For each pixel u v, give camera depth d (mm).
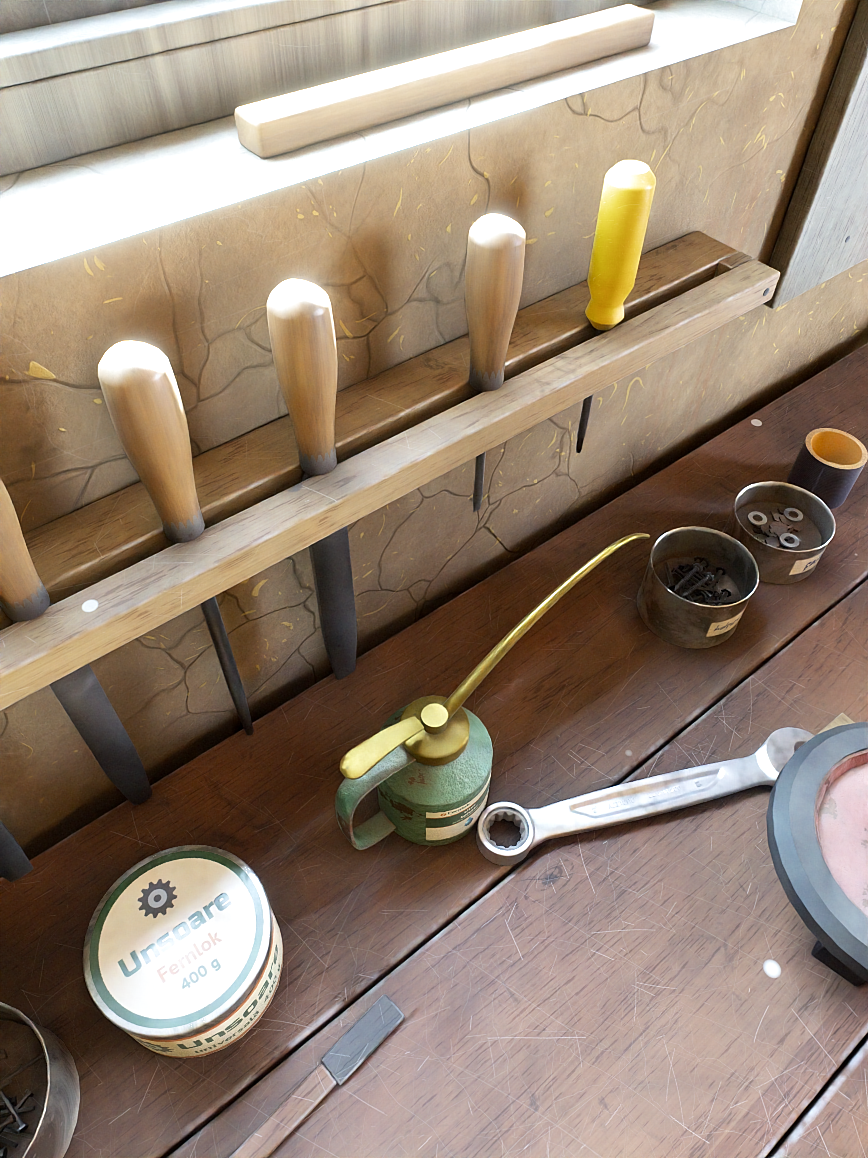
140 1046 472
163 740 593
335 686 630
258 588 555
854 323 945
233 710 626
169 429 352
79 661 380
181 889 469
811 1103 470
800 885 459
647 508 760
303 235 408
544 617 676
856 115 625
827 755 507
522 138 459
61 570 394
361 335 473
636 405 732
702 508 761
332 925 517
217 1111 457
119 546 404
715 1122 453
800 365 920
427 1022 482
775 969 504
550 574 707
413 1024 482
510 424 484
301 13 424
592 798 562
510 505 699
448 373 499
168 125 416
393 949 508
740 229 661
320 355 380
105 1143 442
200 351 412
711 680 639
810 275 744
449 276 489
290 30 425
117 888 469
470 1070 467
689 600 653
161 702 565
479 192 463
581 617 677
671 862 546
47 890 528
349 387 490
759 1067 470
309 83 449
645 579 663
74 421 391
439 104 443
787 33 547
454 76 437
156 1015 427
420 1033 479
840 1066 485
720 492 775
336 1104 456
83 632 371
